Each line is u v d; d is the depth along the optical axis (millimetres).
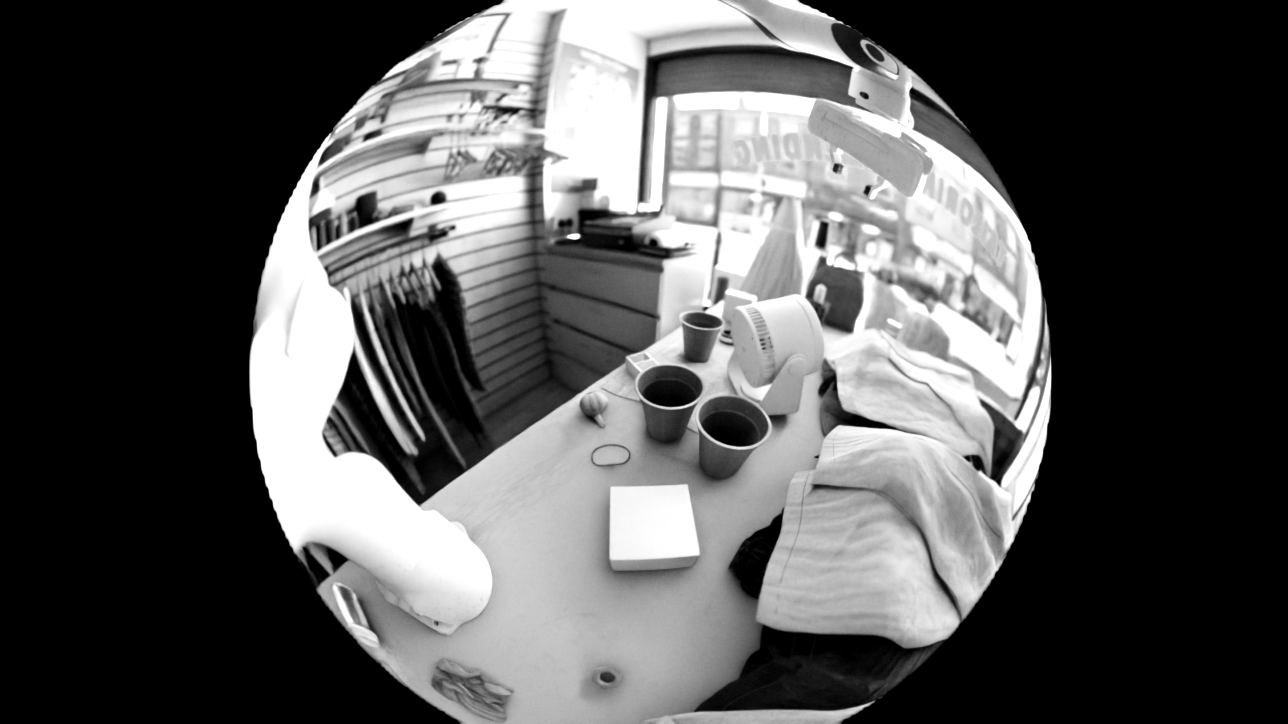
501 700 100
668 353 766
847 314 1075
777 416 569
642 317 1228
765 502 393
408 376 982
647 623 239
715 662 190
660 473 442
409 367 802
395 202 694
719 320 717
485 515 338
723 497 404
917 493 172
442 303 982
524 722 77
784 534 258
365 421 888
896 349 573
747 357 544
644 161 1684
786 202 1002
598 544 330
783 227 1052
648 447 488
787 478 431
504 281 1421
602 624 234
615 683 157
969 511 131
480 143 883
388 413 680
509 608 228
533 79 830
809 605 159
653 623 239
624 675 175
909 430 377
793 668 116
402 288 917
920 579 110
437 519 239
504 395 1714
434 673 88
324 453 78
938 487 174
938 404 386
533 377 1890
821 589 165
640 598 268
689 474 442
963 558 97
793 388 500
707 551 327
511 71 694
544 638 204
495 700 95
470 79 467
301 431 56
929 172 141
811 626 138
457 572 202
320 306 85
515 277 1474
